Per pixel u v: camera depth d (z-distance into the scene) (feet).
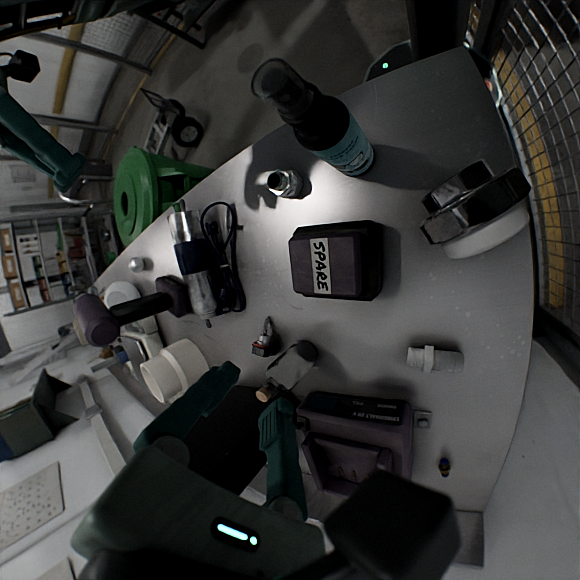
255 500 1.111
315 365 0.918
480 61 1.321
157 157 2.751
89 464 1.418
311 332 0.886
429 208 0.436
